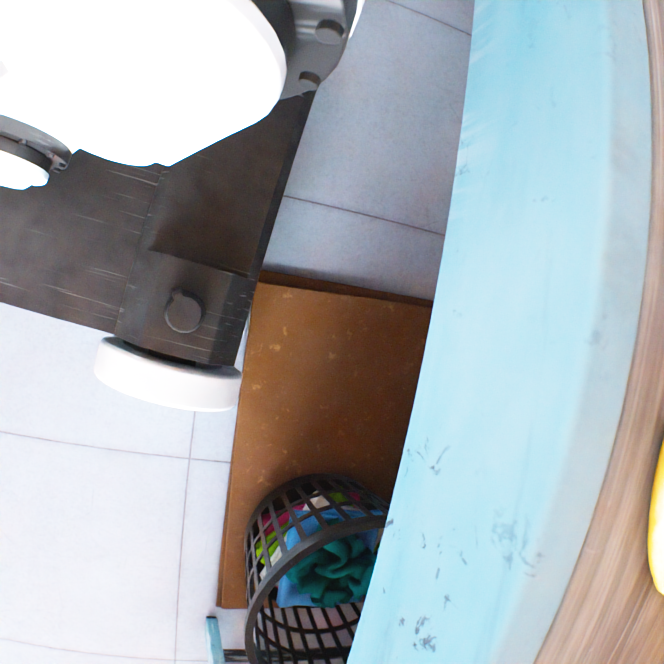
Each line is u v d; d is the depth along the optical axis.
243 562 0.740
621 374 0.092
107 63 0.104
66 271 0.485
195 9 0.088
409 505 0.142
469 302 0.132
